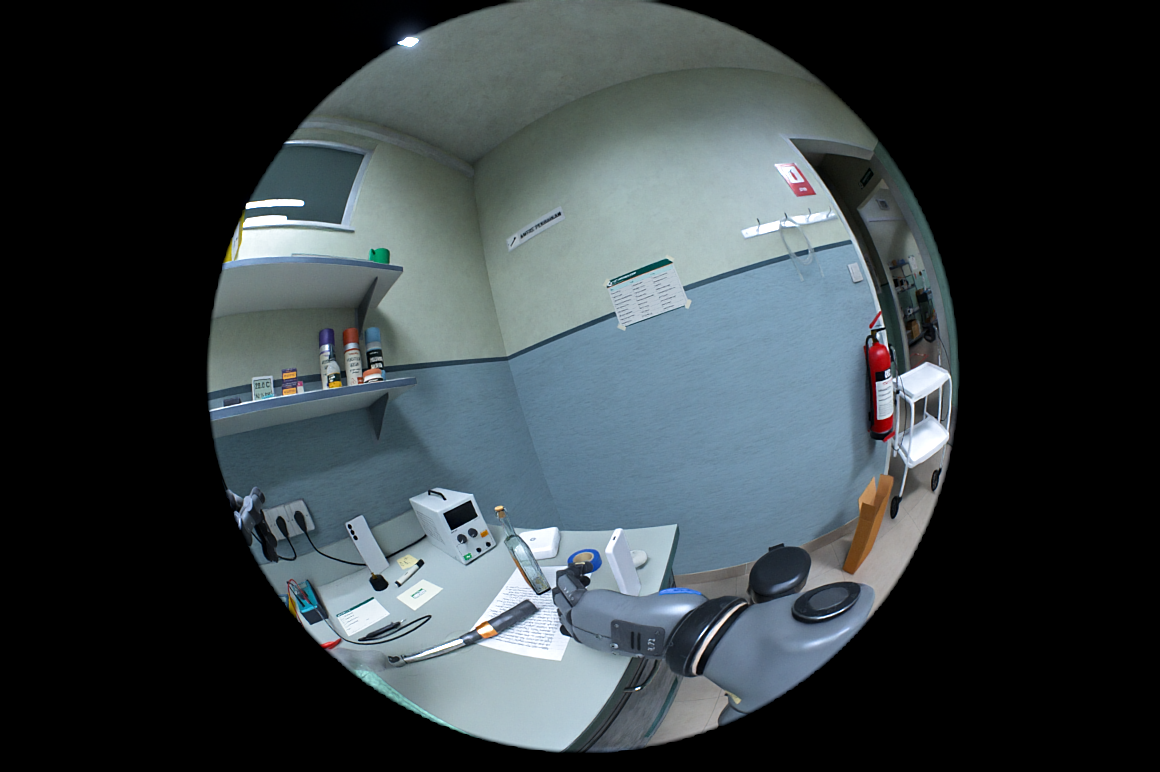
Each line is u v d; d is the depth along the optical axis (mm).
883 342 543
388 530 518
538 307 1240
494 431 1117
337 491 433
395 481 635
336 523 381
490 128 1101
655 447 1070
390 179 755
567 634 161
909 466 312
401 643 149
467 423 996
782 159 639
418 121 746
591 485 1211
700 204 881
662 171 920
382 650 105
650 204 970
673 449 1039
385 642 131
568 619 141
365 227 661
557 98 978
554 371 1234
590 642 120
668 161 898
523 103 958
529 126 1172
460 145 1150
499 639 219
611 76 808
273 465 241
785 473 829
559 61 627
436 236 1042
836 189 1380
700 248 914
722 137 751
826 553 622
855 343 642
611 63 677
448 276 1084
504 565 451
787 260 758
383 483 592
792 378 807
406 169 845
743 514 914
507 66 582
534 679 137
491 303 1332
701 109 742
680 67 649
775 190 711
